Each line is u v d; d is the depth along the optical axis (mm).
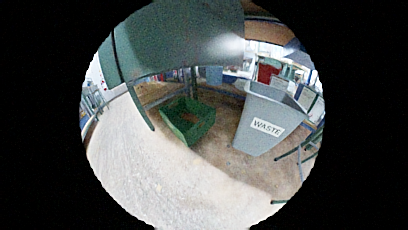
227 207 154
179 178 279
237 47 195
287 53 288
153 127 511
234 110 716
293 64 663
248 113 228
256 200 145
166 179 267
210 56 112
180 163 346
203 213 141
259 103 185
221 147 419
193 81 695
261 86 314
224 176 282
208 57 110
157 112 742
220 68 644
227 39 128
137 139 452
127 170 247
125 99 1314
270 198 122
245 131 281
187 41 67
